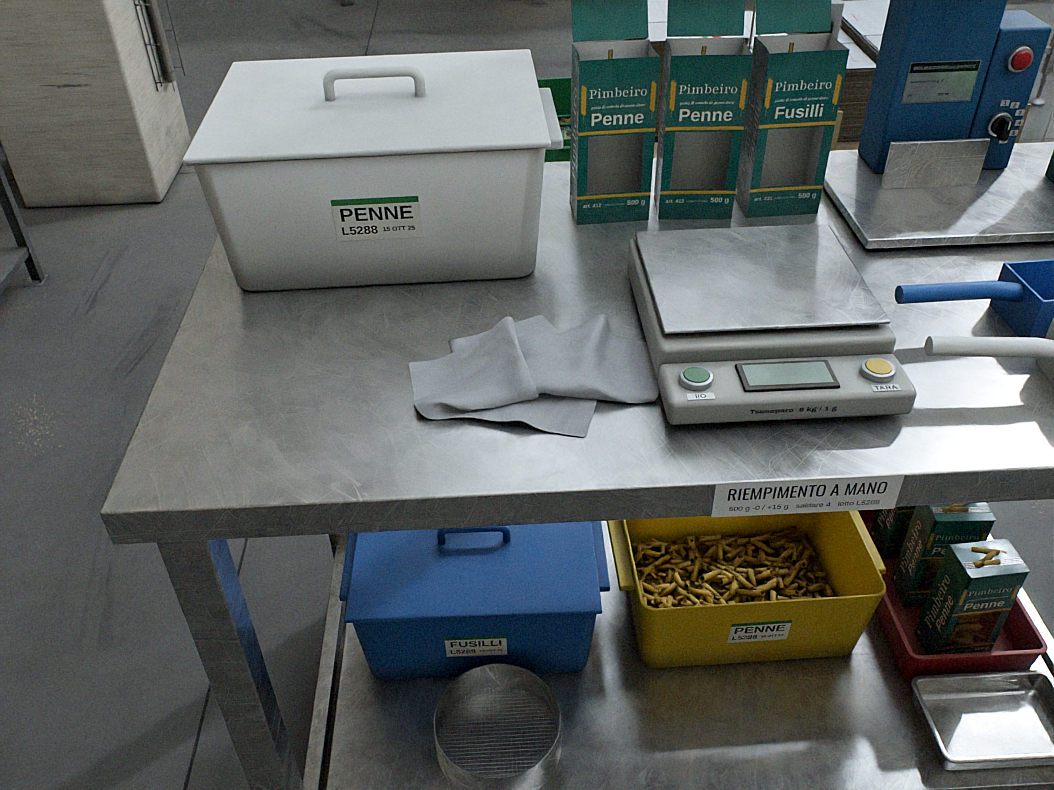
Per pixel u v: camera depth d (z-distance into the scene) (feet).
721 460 2.644
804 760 4.315
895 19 3.652
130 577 6.133
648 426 2.767
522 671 4.504
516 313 3.259
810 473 2.594
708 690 4.617
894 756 4.321
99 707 5.370
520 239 3.314
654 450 2.683
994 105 3.753
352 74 3.328
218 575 2.805
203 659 3.042
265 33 15.108
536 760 4.306
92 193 10.275
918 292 2.993
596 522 4.889
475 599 4.401
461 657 4.572
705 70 3.402
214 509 2.546
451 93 3.418
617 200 3.708
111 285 9.041
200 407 2.885
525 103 3.326
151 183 10.234
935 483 2.609
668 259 3.127
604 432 2.750
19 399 7.658
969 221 3.585
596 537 4.805
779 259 3.111
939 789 4.193
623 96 3.448
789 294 2.941
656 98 3.462
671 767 4.302
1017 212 3.633
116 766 5.079
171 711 5.339
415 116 3.253
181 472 2.654
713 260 3.115
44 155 9.982
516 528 4.754
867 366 2.736
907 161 3.741
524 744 4.367
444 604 4.382
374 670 4.642
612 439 2.725
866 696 4.571
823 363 2.774
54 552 6.321
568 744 4.405
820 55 3.387
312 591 6.006
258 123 3.235
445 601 4.395
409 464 2.659
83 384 7.799
